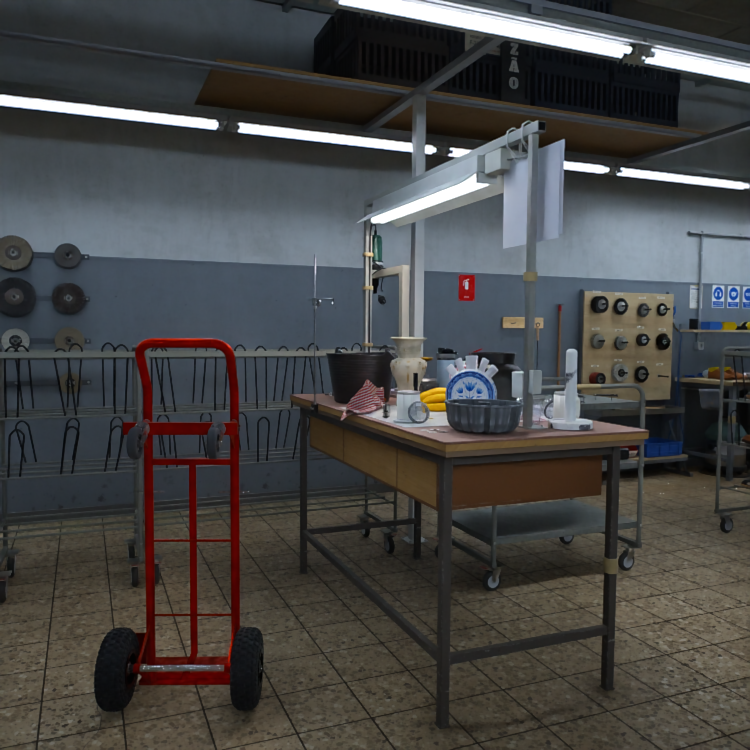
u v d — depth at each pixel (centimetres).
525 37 310.8
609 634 247.5
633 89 491.9
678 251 653.2
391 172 541.2
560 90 468.7
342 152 525.6
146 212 476.3
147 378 241.1
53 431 463.0
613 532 245.3
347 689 248.1
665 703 240.1
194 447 497.9
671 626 303.5
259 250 506.7
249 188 501.3
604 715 232.3
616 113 487.9
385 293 545.5
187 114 439.5
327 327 529.5
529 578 361.8
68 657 270.9
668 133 498.2
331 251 527.1
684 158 649.1
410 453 250.2
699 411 675.1
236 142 495.9
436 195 293.8
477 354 282.0
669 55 334.0
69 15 451.6
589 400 375.9
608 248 622.9
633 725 226.5
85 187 461.2
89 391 469.8
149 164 475.2
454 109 457.3
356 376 314.3
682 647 283.2
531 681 254.7
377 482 552.8
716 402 606.0
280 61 504.1
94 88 459.6
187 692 245.3
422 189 303.3
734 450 623.7
